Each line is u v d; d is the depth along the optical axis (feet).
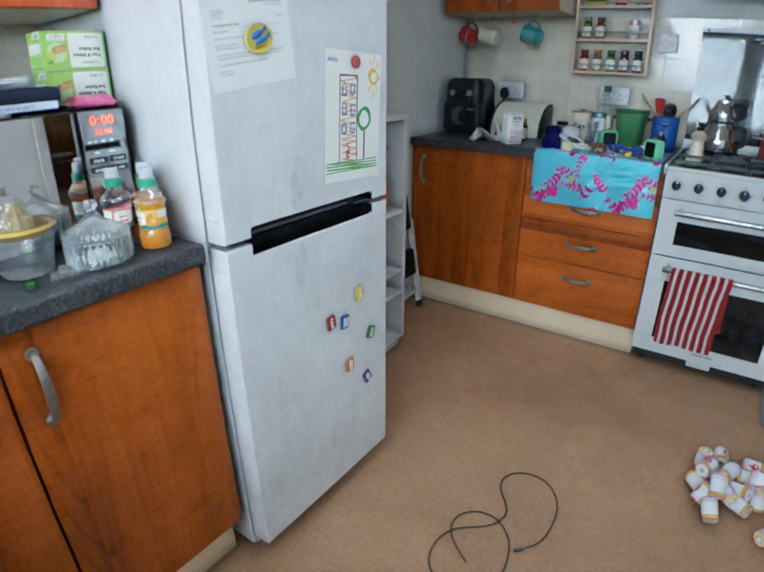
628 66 7.735
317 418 4.490
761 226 5.847
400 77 7.858
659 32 7.505
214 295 3.470
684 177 6.358
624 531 4.718
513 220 8.025
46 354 2.604
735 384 6.998
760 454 5.636
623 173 6.767
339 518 4.908
